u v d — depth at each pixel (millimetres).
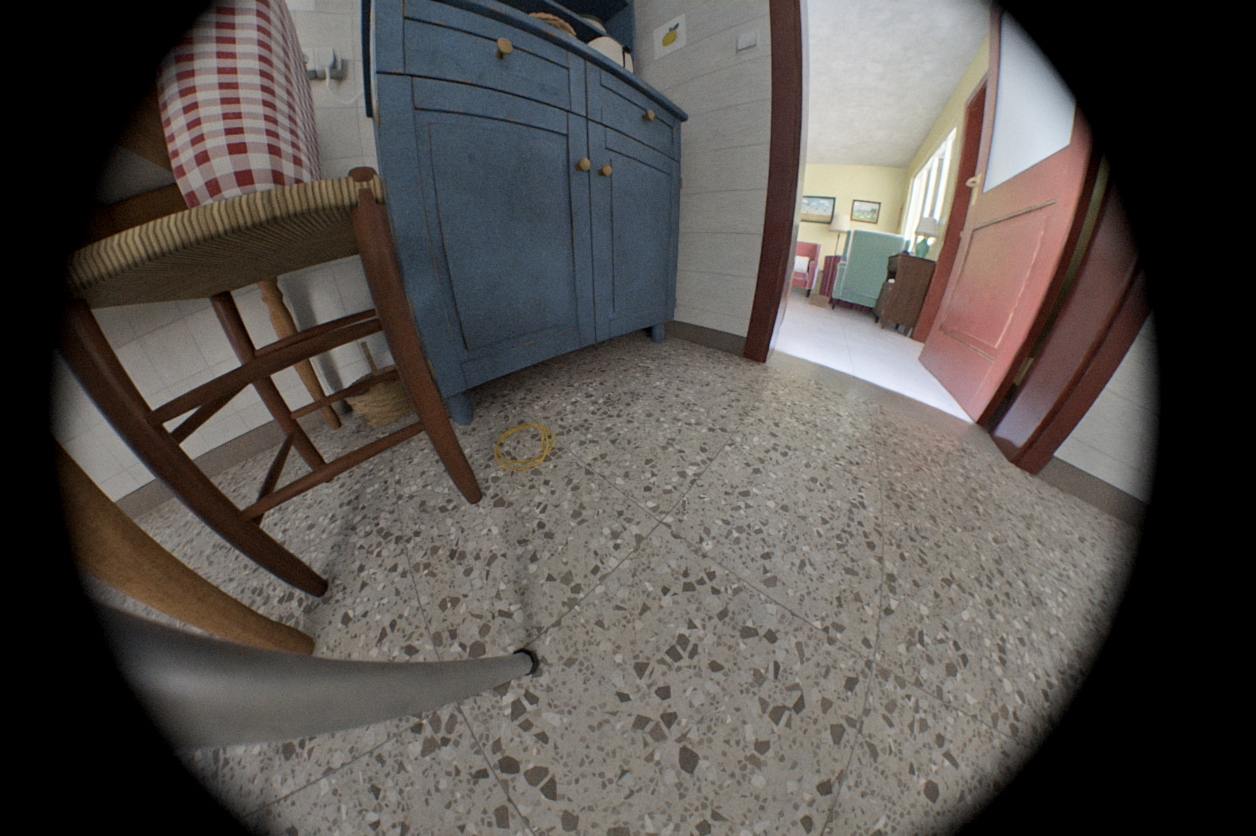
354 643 157
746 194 614
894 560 209
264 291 295
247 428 372
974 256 462
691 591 244
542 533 320
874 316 2397
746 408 574
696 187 715
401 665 54
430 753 93
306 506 303
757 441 467
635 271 708
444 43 174
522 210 416
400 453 455
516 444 488
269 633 96
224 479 300
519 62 258
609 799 80
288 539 239
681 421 540
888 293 1476
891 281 1516
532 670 167
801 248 3388
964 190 654
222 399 140
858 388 649
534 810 70
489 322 469
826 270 2788
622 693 158
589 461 445
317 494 331
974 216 425
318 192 107
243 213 71
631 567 277
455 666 80
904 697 84
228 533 101
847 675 126
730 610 218
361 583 220
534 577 265
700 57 441
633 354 901
